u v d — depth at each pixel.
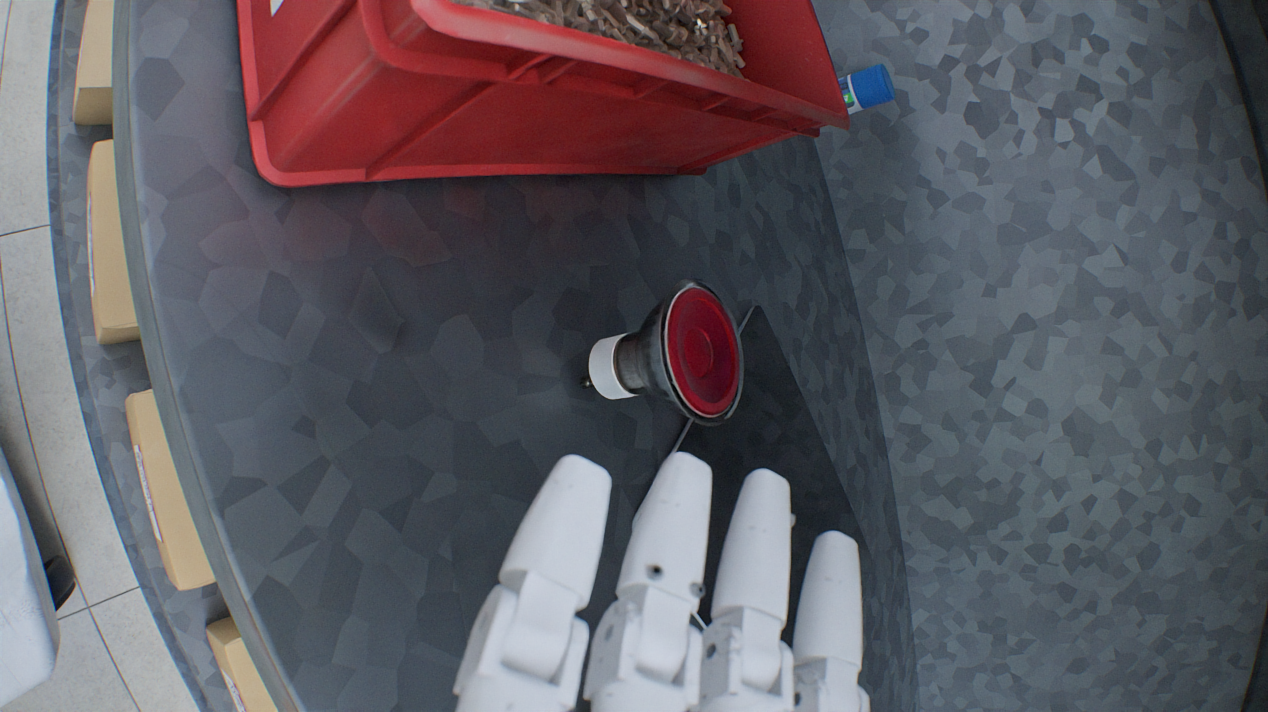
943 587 0.512
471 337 0.199
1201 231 0.329
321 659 0.140
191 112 0.131
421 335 0.184
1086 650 0.434
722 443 0.298
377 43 0.100
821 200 0.482
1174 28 0.301
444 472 0.183
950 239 0.451
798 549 0.347
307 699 0.134
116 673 0.659
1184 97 0.312
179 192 0.128
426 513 0.175
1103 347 0.395
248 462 0.136
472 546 0.186
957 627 0.510
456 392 0.191
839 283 0.482
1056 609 0.449
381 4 0.100
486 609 0.086
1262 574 0.321
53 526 0.637
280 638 0.133
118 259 0.345
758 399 0.333
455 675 0.171
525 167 0.216
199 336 0.130
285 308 0.150
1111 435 0.401
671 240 0.300
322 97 0.118
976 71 0.406
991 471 0.468
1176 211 0.339
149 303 0.126
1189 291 0.344
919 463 0.506
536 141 0.191
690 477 0.114
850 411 0.459
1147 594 0.394
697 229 0.321
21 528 0.421
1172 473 0.372
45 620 0.397
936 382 0.483
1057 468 0.433
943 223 0.452
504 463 0.202
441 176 0.188
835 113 0.257
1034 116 0.389
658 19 0.235
